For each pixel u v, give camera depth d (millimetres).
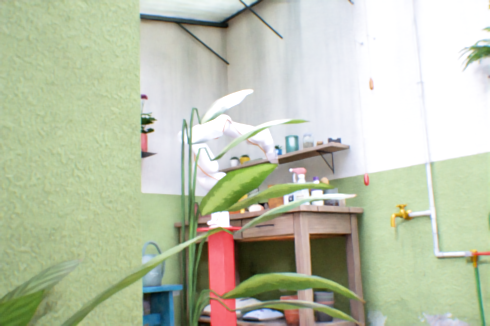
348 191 3208
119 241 1100
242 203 981
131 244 1117
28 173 1000
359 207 3075
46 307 983
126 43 1187
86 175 1075
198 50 4072
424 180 2824
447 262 2689
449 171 2719
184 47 3987
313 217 2859
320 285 860
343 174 3248
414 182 2869
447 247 2695
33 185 1003
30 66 1035
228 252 2894
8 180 974
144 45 3754
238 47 4149
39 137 1025
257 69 3952
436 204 2760
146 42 3770
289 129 3641
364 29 3211
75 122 1078
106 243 1080
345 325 2913
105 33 1156
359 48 3229
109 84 1142
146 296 3454
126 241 1110
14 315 506
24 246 975
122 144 1140
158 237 3582
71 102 1079
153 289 3167
